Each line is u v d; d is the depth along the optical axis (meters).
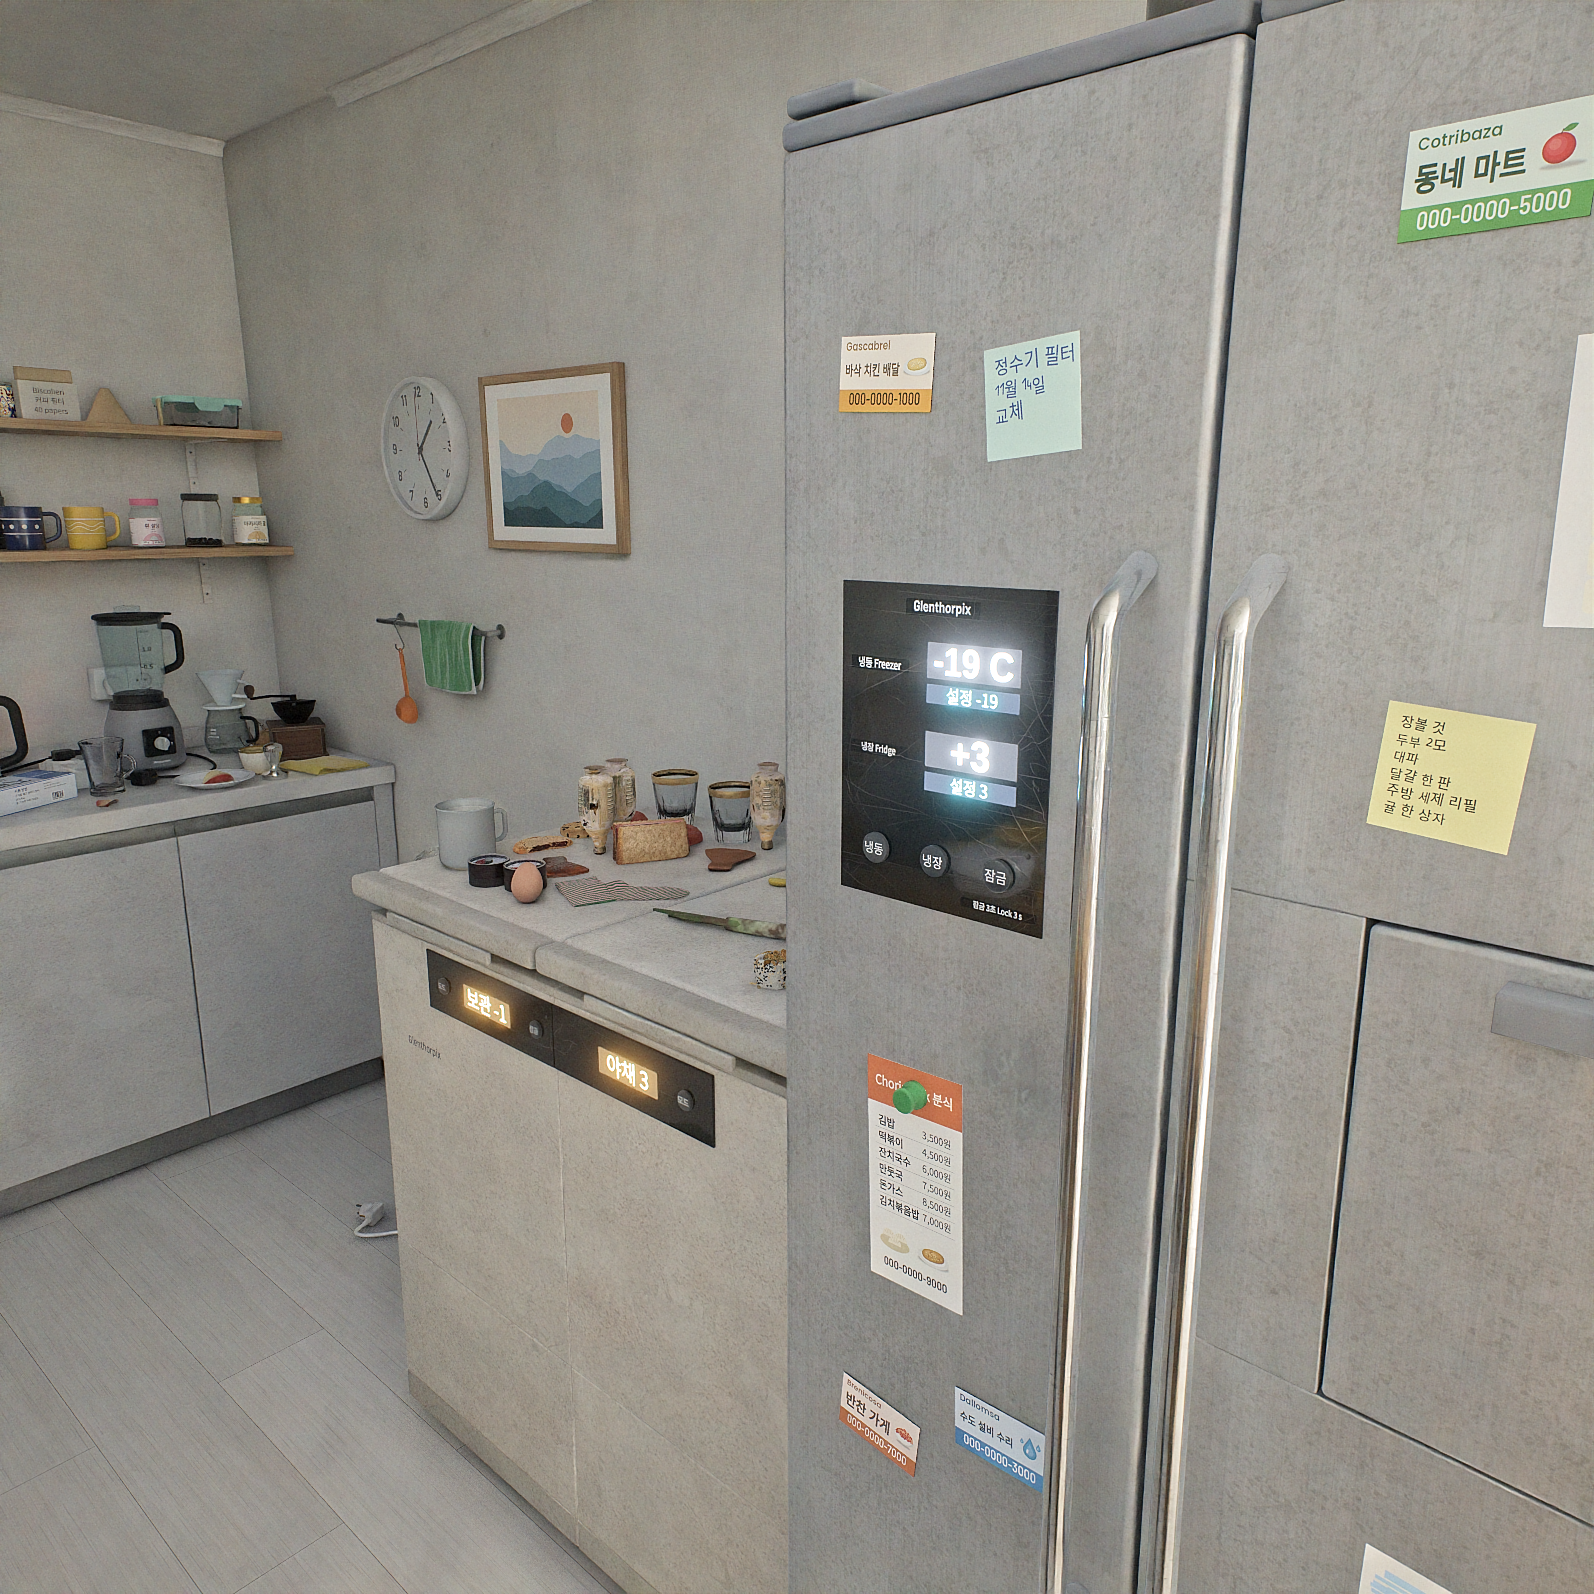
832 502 0.992
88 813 2.566
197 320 3.121
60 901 2.563
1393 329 0.696
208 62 2.533
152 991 2.727
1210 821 0.756
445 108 2.460
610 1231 1.578
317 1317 2.322
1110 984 0.893
